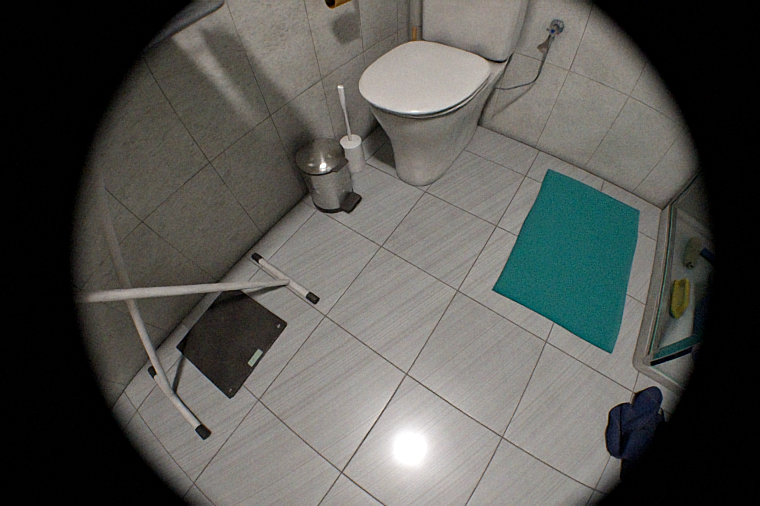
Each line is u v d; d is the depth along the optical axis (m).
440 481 0.714
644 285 0.966
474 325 0.926
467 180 1.239
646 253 1.032
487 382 0.838
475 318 0.937
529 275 0.995
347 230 1.128
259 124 0.859
